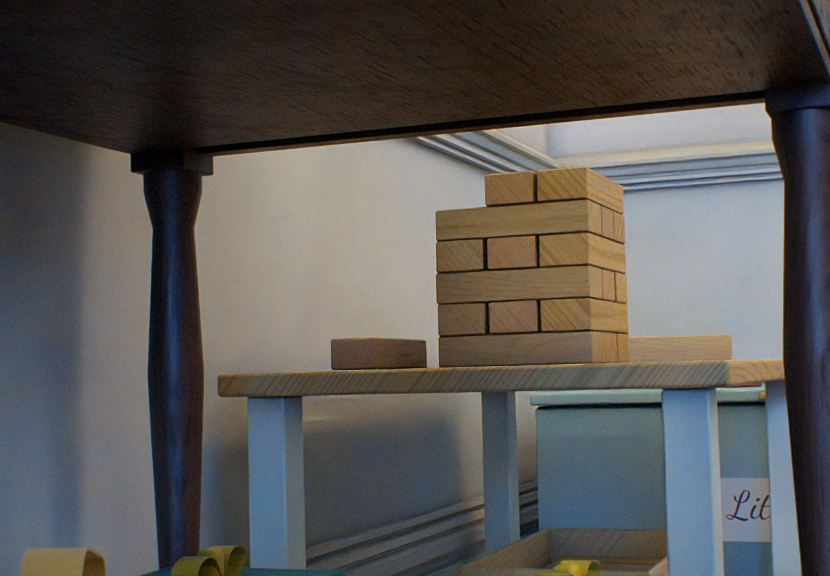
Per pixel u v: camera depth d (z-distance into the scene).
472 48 0.753
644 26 0.715
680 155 2.336
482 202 2.092
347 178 1.617
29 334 1.042
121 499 1.147
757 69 0.827
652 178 2.368
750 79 0.855
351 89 0.853
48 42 0.715
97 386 1.122
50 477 1.058
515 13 0.682
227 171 1.344
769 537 1.858
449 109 0.927
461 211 1.246
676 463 1.086
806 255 0.882
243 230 1.370
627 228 2.400
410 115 0.945
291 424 1.233
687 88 0.878
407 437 1.758
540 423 1.989
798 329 0.881
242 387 1.216
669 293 2.367
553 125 2.461
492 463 1.847
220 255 1.323
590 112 0.963
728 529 1.880
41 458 1.048
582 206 1.202
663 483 1.917
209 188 1.310
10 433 1.015
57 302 1.076
